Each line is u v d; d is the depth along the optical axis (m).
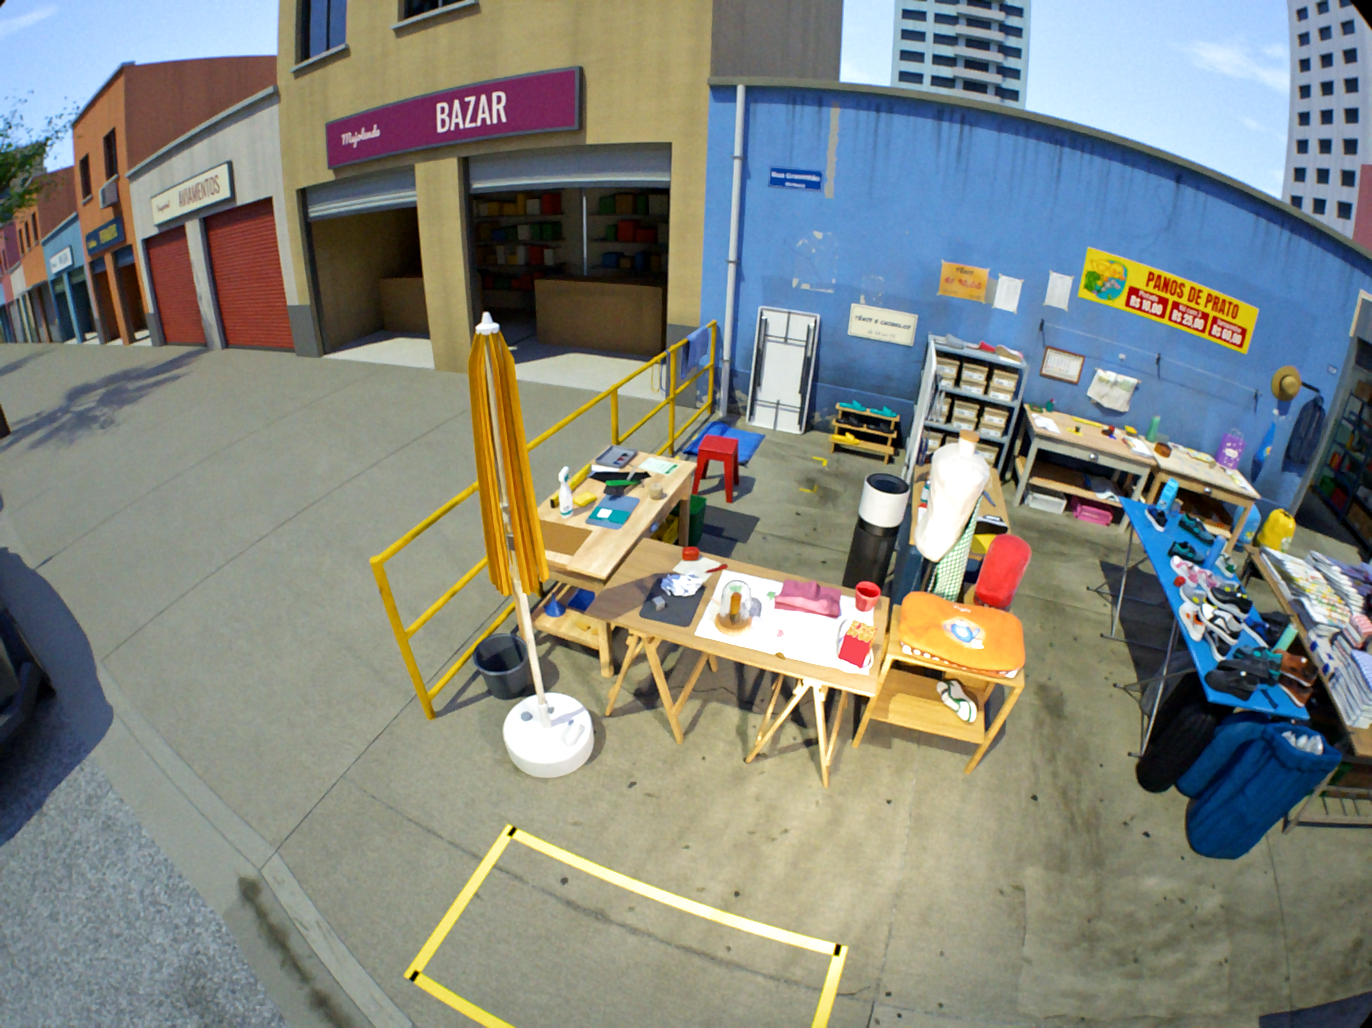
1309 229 2.707
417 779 2.380
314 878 1.870
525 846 2.158
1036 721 2.705
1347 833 1.555
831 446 5.339
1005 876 1.983
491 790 2.377
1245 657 1.849
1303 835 1.689
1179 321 3.802
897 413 5.378
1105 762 2.421
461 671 2.976
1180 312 3.761
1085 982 1.489
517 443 1.783
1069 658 3.095
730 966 1.757
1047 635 3.279
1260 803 1.527
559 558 2.680
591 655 3.136
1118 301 3.996
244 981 1.397
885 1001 1.595
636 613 2.383
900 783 2.449
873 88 3.881
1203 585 2.486
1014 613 3.469
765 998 1.644
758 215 4.915
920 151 4.088
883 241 4.625
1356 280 2.604
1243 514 3.714
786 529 4.254
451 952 1.721
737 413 6.031
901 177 4.270
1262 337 3.439
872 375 5.296
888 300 4.880
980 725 2.411
